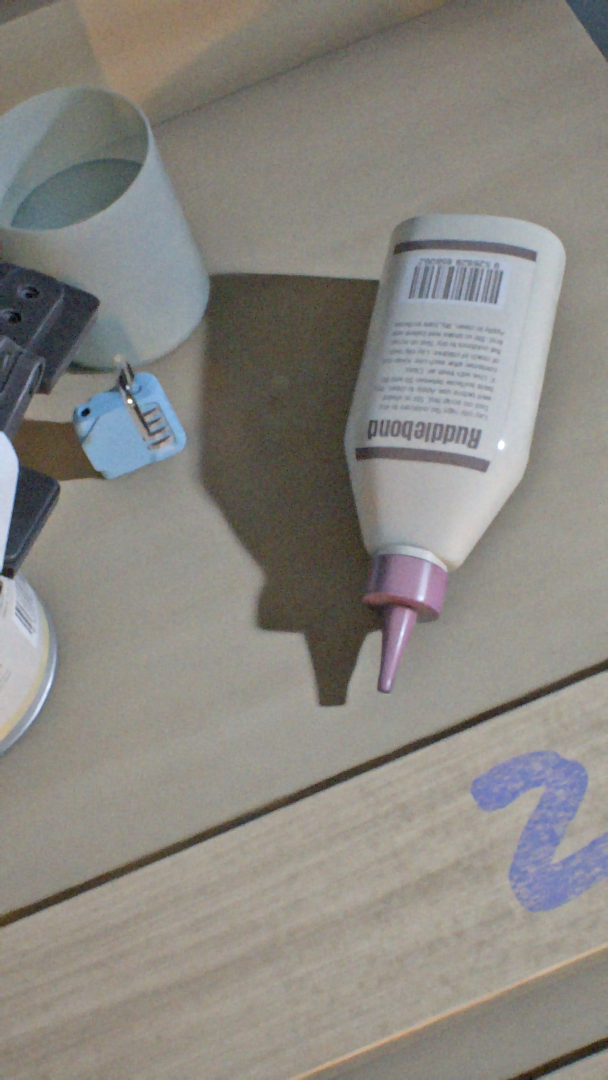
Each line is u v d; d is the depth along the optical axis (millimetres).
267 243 819
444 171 821
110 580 738
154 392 725
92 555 747
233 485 751
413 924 613
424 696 680
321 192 829
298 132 853
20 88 823
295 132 853
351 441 702
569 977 612
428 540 677
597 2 961
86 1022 618
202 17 827
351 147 841
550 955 597
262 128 859
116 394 728
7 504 389
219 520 743
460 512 677
